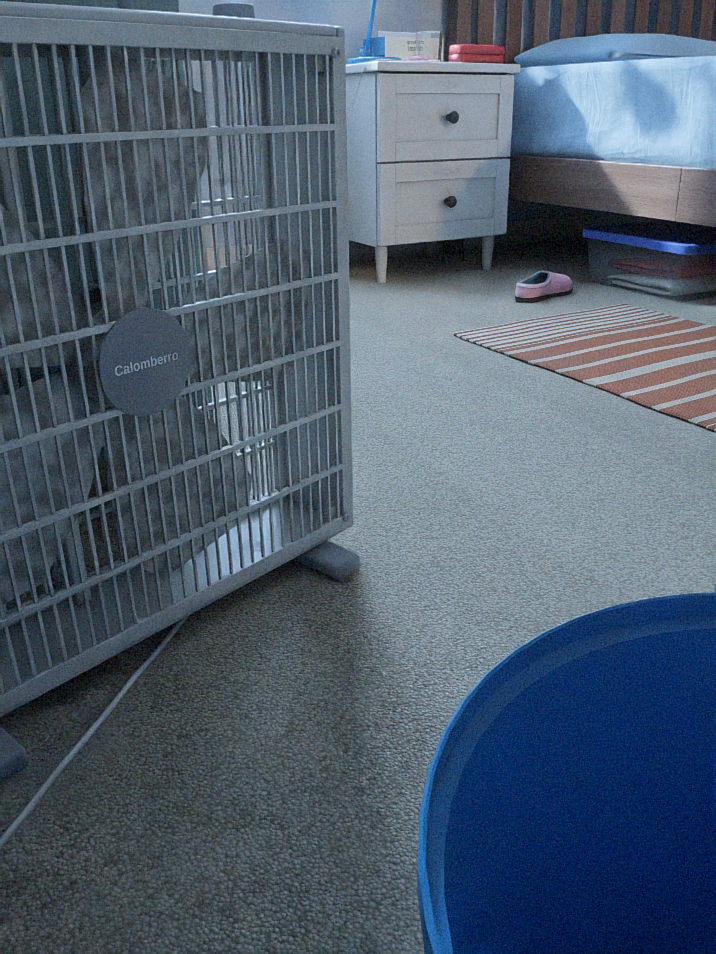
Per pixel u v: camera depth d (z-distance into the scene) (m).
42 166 0.797
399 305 2.114
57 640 0.730
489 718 0.262
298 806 0.595
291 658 0.759
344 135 0.760
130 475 0.740
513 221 3.002
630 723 0.316
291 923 0.506
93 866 0.547
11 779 0.621
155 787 0.613
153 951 0.489
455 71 2.204
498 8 2.676
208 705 0.700
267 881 0.535
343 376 0.852
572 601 0.838
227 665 0.750
